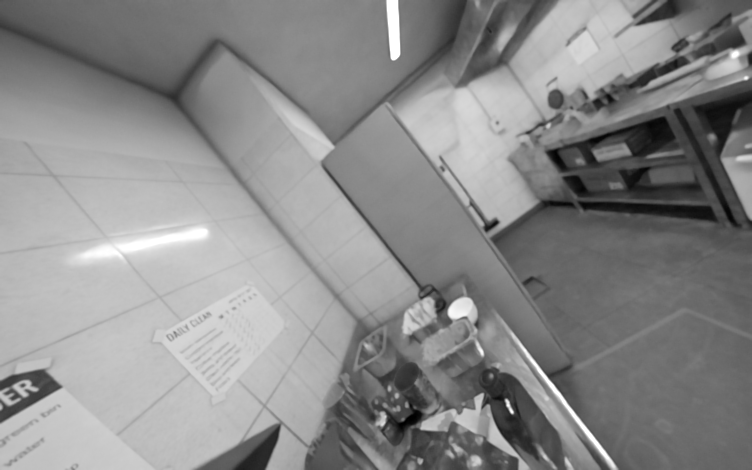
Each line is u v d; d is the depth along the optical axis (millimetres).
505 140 2577
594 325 1143
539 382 396
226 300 588
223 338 516
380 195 979
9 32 504
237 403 454
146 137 691
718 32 937
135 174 581
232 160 994
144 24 684
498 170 2663
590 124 1478
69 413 274
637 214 1550
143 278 452
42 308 310
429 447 376
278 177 989
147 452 310
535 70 2130
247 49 1006
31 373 268
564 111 1929
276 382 557
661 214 1402
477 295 770
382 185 969
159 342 409
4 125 395
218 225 733
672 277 1055
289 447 479
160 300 455
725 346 742
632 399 806
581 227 1883
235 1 808
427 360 530
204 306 528
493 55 2330
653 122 1532
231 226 783
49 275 336
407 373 545
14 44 498
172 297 479
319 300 952
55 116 487
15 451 227
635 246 1352
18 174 373
